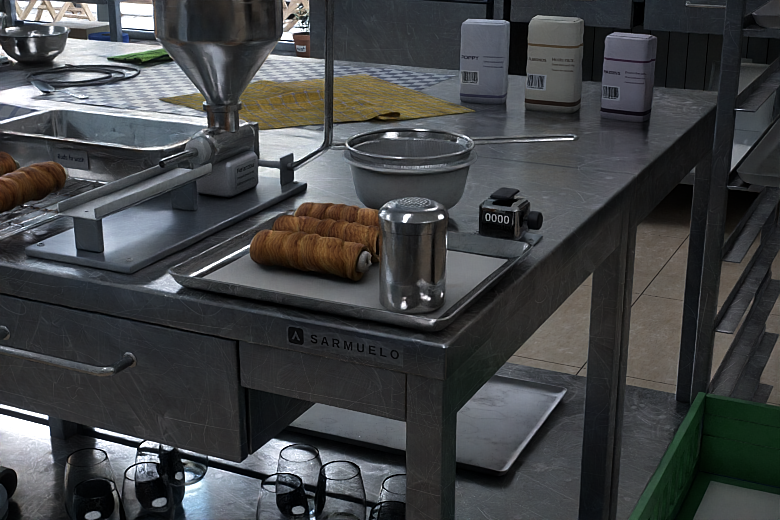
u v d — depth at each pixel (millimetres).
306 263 1275
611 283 1738
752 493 1705
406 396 1168
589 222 1521
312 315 1194
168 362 1290
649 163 1791
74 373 1356
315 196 1608
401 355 1148
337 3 4605
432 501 1190
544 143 1907
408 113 2118
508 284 1281
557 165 1774
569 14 4231
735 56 1700
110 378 1334
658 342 3323
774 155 1923
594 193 1626
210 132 1525
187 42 1456
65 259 1342
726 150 1744
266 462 2249
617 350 1790
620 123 2050
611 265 1730
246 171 1577
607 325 1761
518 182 1680
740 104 1755
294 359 1215
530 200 1592
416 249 1160
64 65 2594
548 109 2135
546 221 1501
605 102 2079
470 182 1679
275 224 1354
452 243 1388
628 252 1770
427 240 1160
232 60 1479
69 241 1386
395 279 1175
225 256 1345
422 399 1160
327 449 2298
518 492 2146
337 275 1273
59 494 2134
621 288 1757
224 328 1233
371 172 1455
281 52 5872
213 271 1306
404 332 1152
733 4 1680
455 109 2152
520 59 4754
